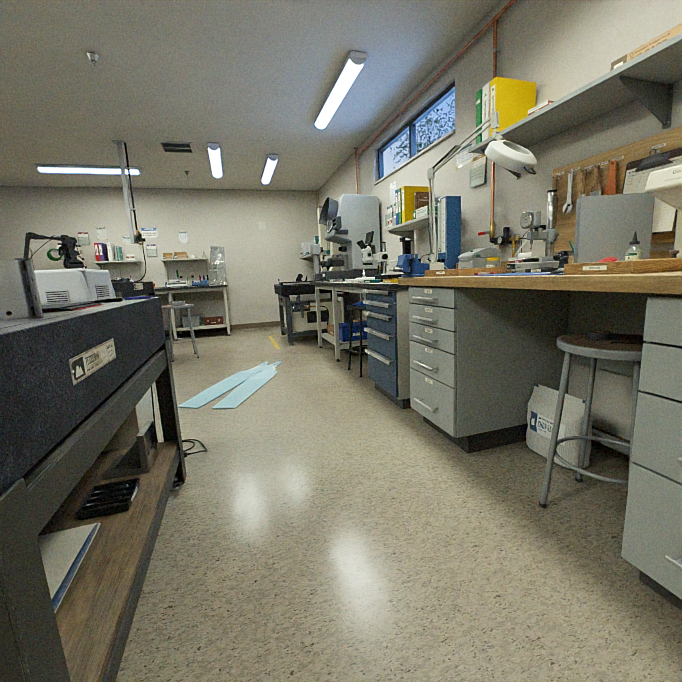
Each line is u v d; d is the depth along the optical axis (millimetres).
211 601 1044
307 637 926
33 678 451
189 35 2307
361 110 3512
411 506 1428
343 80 2820
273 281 6790
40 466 563
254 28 2275
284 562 1177
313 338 5379
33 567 477
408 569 1125
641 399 909
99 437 753
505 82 1873
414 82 3032
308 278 6978
